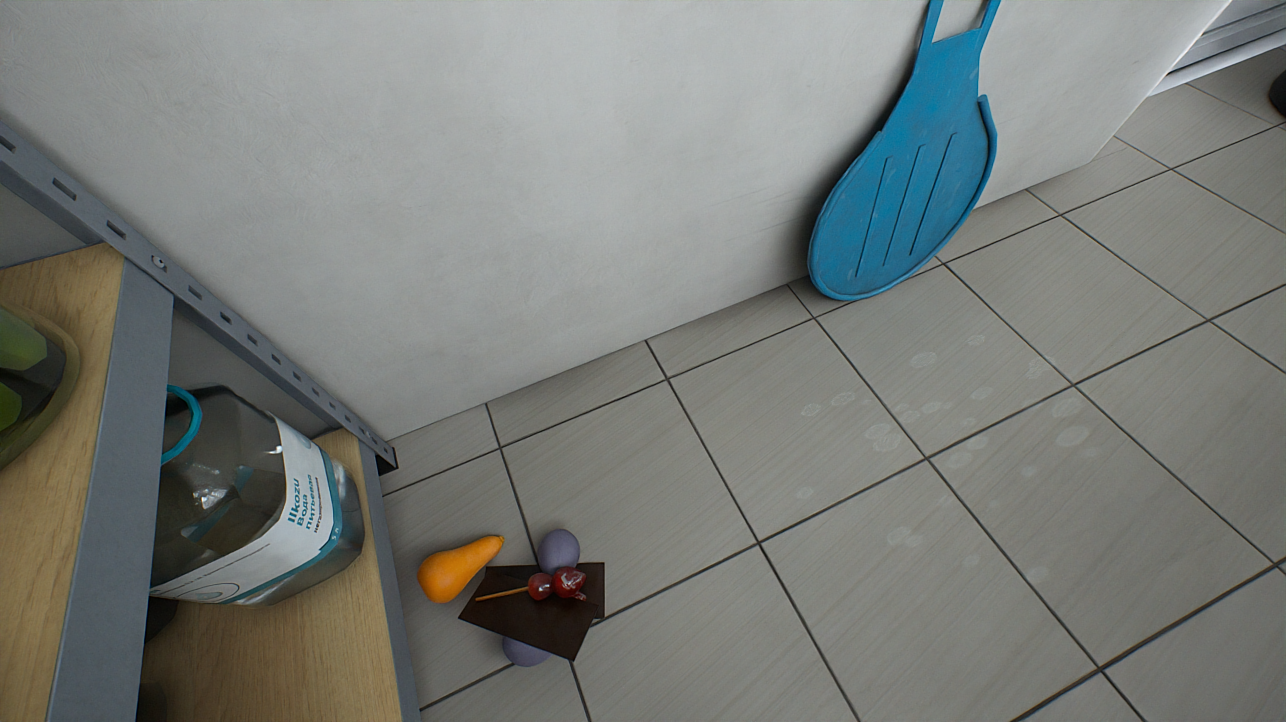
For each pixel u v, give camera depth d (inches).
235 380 24.78
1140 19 32.46
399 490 32.14
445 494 31.85
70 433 13.09
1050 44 30.65
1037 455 31.47
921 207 34.03
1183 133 46.98
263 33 15.19
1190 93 50.05
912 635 26.60
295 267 21.45
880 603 27.47
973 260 40.13
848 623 27.03
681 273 33.09
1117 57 34.64
